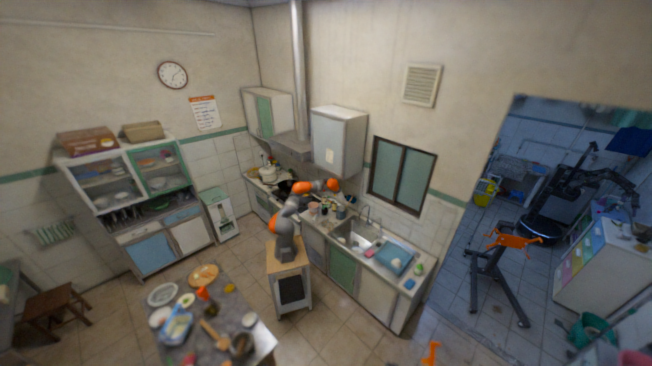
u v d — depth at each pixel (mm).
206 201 3080
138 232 2524
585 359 1757
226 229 3420
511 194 4695
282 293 2525
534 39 1282
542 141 4356
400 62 1840
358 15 1931
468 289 2945
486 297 2859
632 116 2612
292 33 2230
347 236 2776
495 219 4221
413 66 1763
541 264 3352
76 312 2250
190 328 1662
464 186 1868
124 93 2306
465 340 2420
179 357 1508
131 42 2207
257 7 2760
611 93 1169
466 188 1863
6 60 1755
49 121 2022
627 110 2667
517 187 4929
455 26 1505
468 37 1481
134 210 2512
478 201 4535
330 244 2602
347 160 2276
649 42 1039
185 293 1890
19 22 1728
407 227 2444
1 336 1628
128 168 2422
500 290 2952
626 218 3023
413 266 2226
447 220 2081
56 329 2344
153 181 2630
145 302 1812
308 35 2385
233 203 3752
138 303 2609
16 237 2139
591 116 3802
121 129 2394
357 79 2179
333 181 2397
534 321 2625
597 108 3520
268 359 1649
